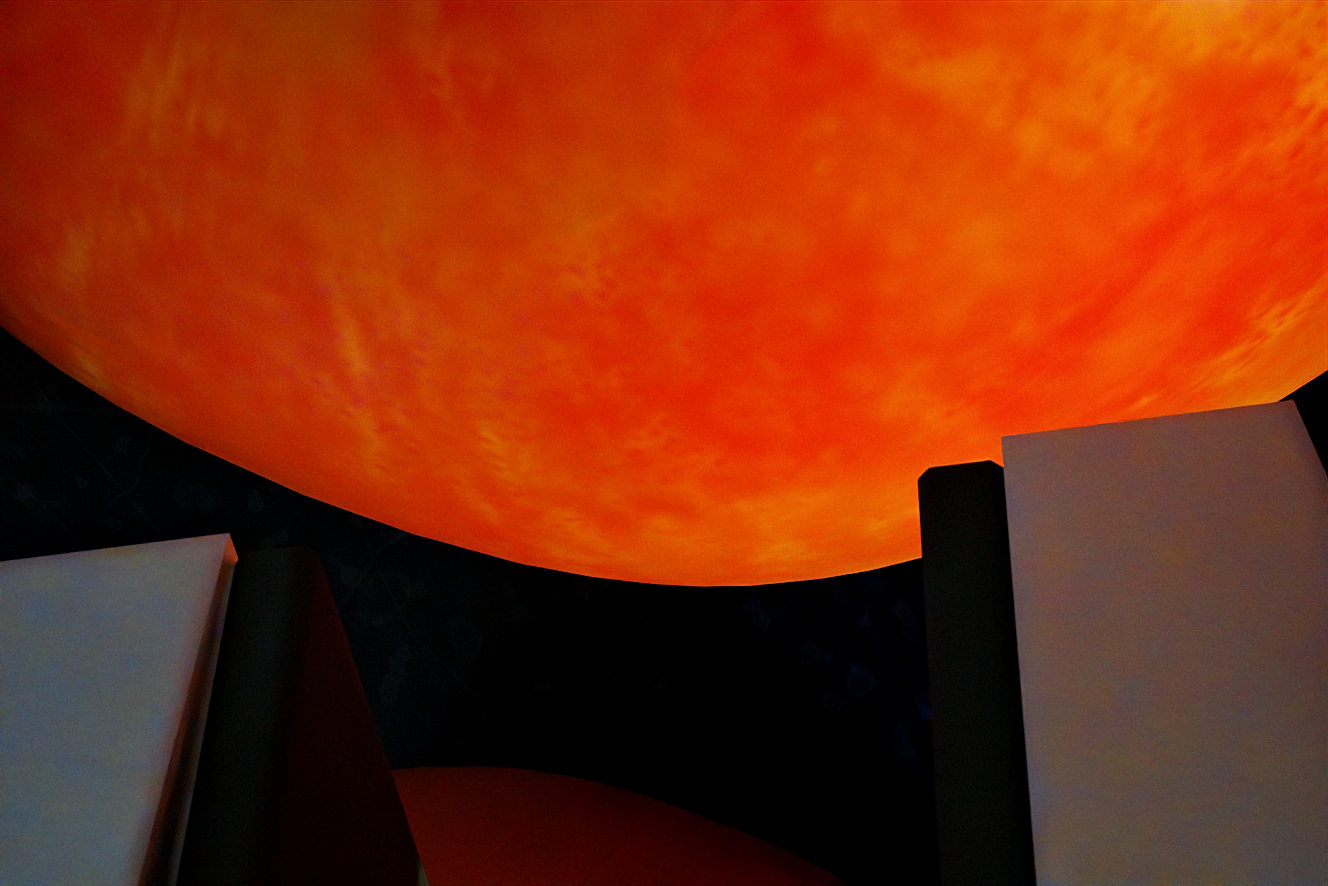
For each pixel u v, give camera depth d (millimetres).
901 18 99
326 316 113
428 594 201
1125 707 65
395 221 109
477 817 174
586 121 104
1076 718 65
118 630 74
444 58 104
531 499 118
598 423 113
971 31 99
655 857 173
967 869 64
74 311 120
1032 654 67
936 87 100
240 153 110
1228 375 117
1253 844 61
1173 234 106
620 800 180
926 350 108
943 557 71
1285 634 66
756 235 104
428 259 109
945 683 68
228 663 73
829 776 192
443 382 113
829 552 122
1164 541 69
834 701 191
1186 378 115
